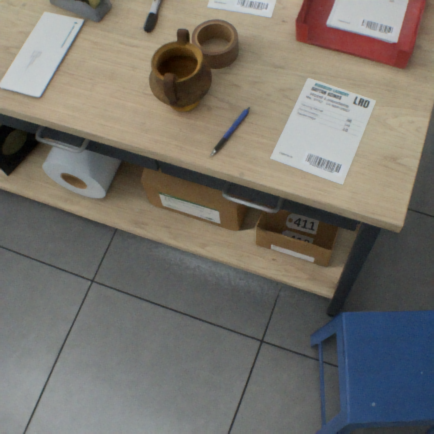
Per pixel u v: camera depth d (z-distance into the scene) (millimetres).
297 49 1294
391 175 1154
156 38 1333
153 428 1796
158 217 1843
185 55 1199
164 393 1838
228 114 1236
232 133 1216
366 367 1394
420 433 1732
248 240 1793
